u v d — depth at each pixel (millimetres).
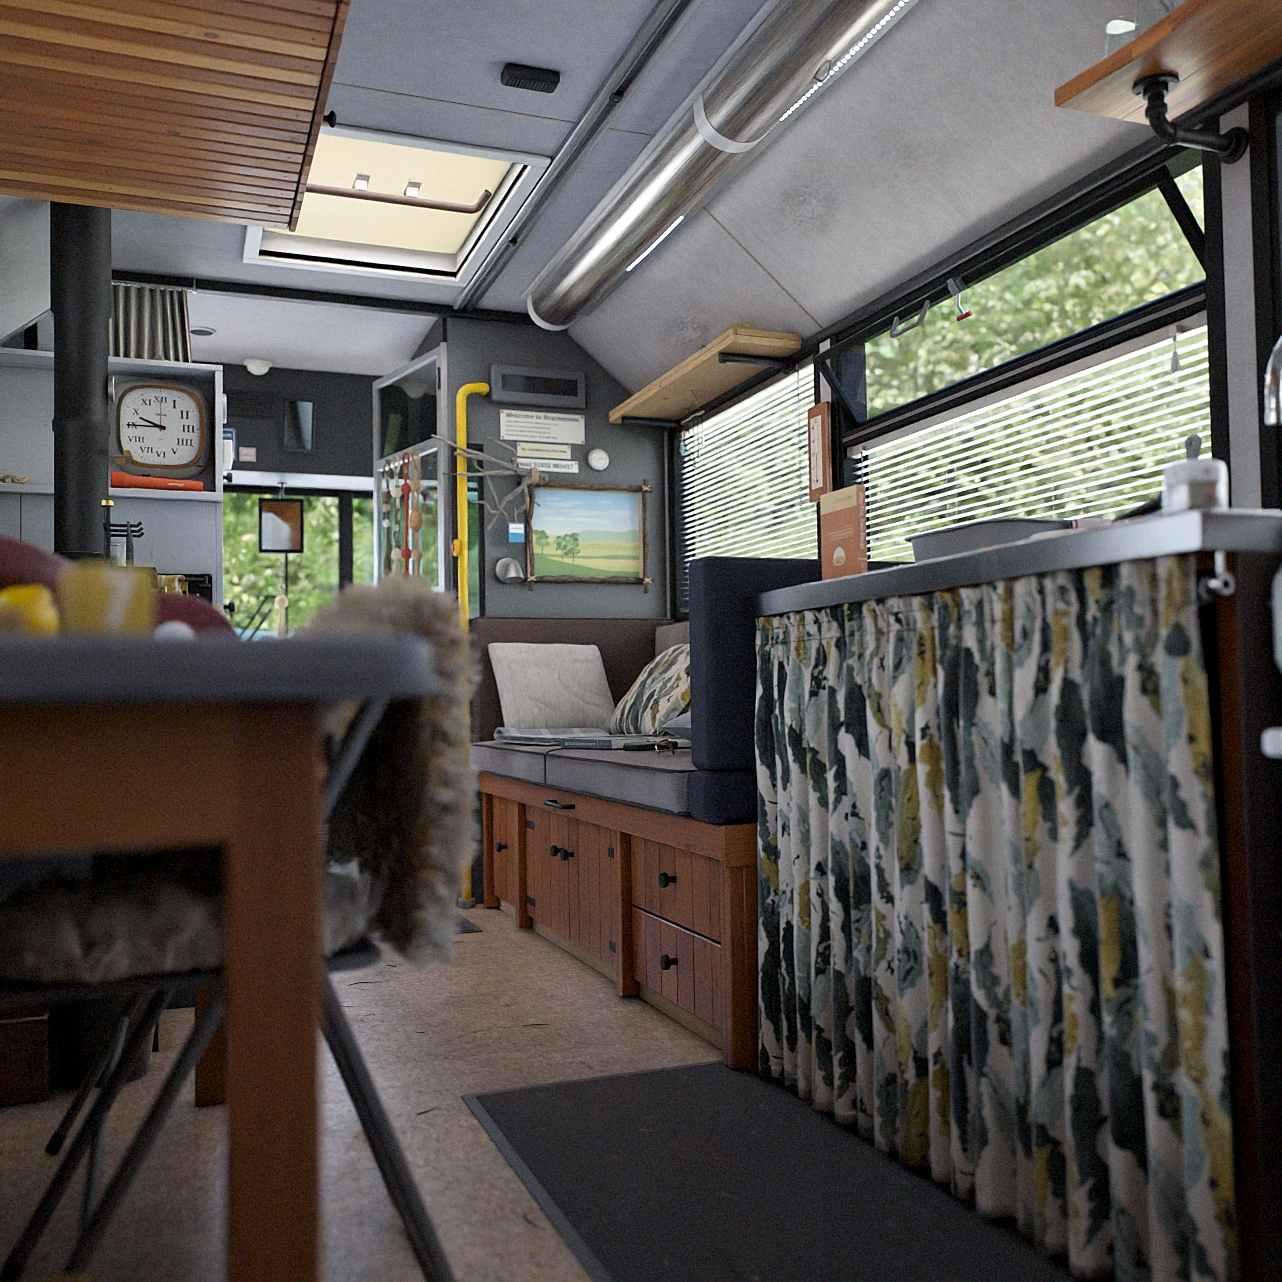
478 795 4196
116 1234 1620
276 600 5109
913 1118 1755
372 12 2424
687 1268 1482
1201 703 1279
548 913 3459
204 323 4375
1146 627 1345
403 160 3195
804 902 2063
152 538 3453
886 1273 1462
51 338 4203
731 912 2265
